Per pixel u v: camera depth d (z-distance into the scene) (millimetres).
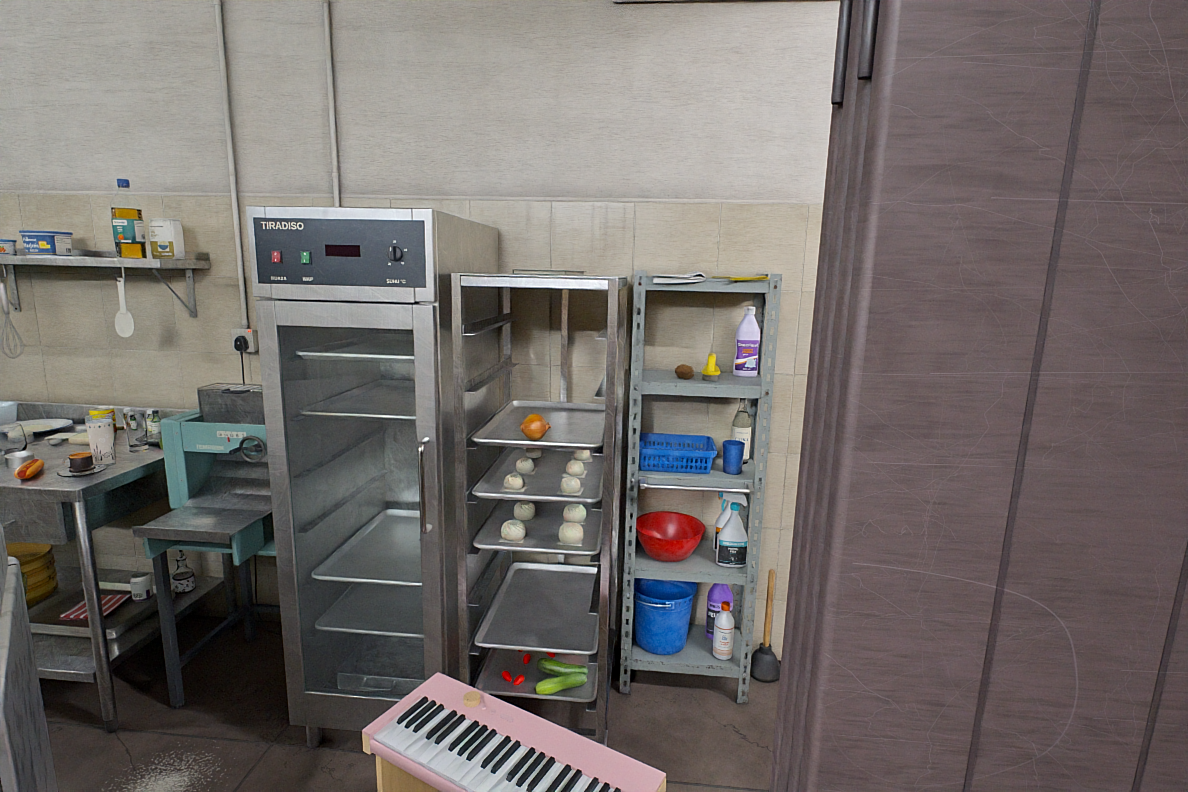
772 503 2347
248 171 2300
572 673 1967
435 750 1397
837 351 364
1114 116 301
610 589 2371
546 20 2104
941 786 378
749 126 2107
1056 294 319
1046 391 328
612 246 2221
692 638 2362
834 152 388
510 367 2129
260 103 2248
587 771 1337
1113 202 308
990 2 297
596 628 1975
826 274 400
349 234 1585
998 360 328
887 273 325
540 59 2130
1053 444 333
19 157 2373
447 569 1800
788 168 2121
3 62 2308
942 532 348
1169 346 318
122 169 2344
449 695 1565
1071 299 319
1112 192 307
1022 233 315
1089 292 317
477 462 2075
